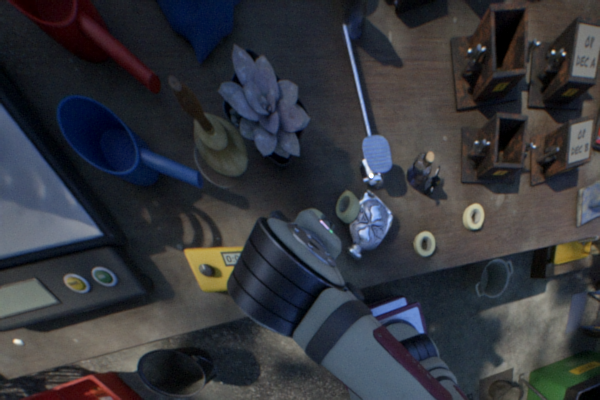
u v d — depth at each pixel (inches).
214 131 13.35
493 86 17.18
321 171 17.59
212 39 12.81
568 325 81.73
